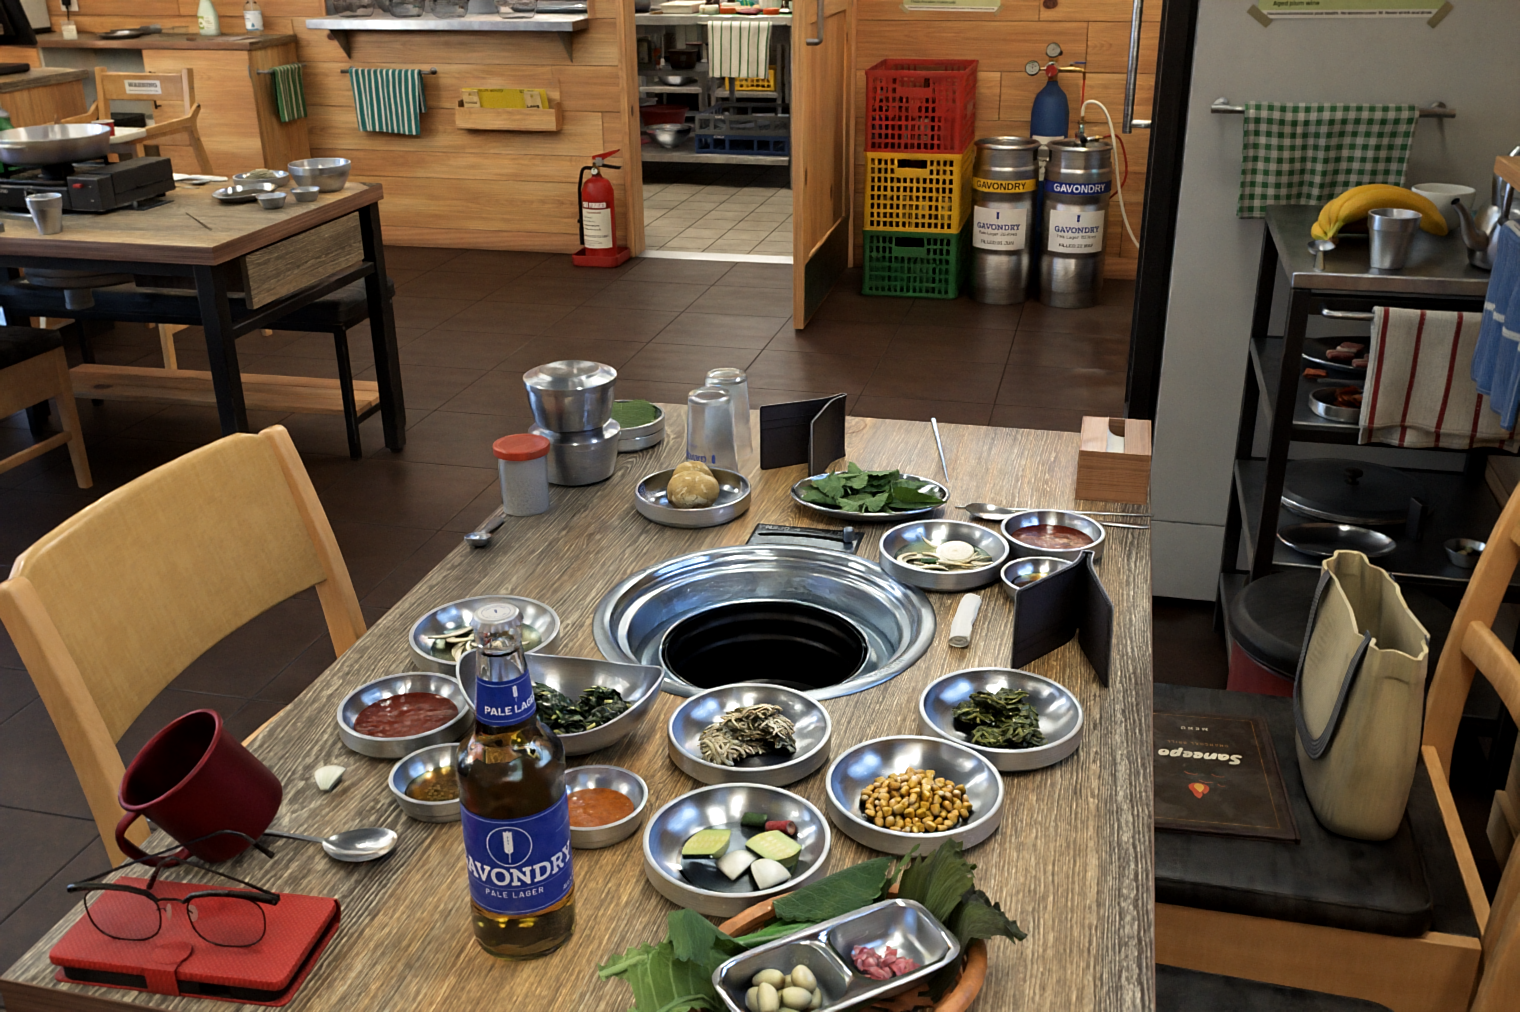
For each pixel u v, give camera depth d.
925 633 1.350
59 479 3.708
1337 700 1.517
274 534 1.550
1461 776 2.385
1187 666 2.737
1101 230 5.042
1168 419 2.794
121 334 4.969
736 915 0.939
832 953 0.879
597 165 5.717
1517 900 1.245
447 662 1.264
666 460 1.788
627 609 1.435
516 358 4.649
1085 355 4.605
